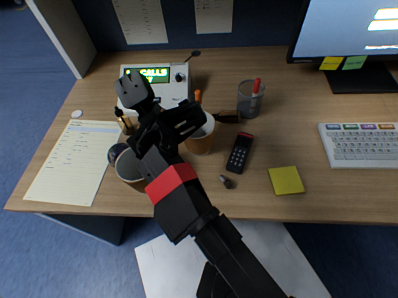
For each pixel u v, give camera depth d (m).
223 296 0.514
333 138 0.603
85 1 0.809
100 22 0.872
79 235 1.258
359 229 1.164
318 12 0.577
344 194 0.530
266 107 0.714
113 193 0.578
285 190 0.537
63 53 0.783
